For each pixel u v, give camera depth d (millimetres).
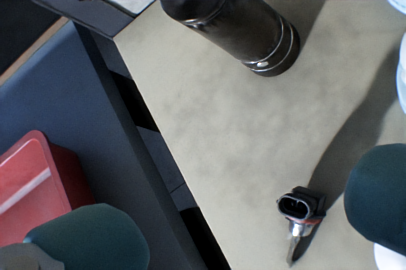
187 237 540
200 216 1143
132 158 558
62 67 623
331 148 426
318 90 438
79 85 606
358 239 404
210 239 1269
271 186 444
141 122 780
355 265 402
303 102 442
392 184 102
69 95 611
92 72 600
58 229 113
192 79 493
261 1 394
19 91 650
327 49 440
